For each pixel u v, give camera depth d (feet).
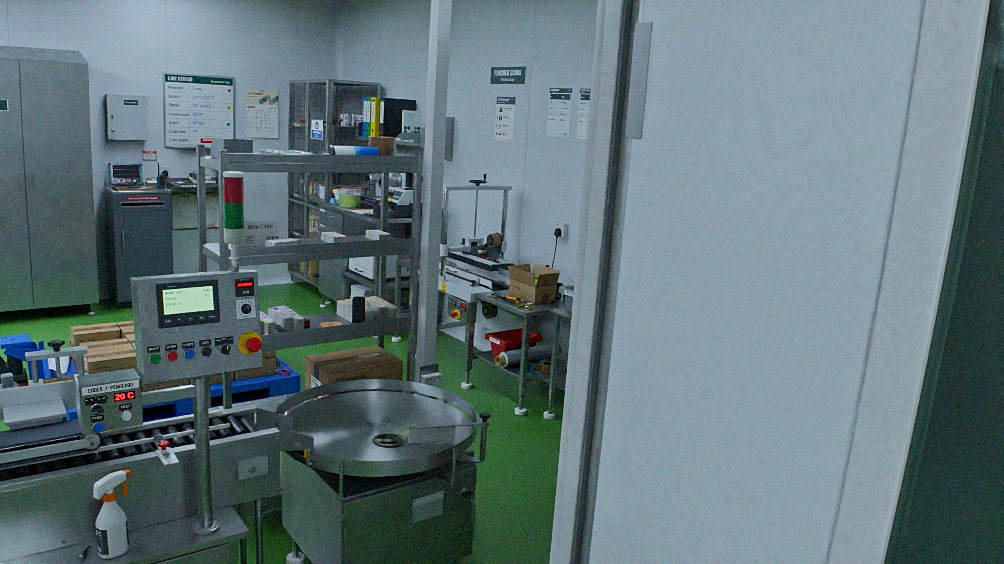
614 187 2.659
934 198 1.695
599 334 2.774
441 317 19.038
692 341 2.262
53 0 17.535
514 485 11.044
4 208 16.330
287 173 22.210
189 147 20.041
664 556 2.422
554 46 14.762
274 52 21.190
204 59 20.047
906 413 1.789
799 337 1.999
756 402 2.116
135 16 18.753
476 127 17.133
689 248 2.238
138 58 19.019
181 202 20.447
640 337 2.412
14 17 17.107
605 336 2.775
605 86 2.607
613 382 2.518
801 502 2.037
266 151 8.721
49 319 17.504
